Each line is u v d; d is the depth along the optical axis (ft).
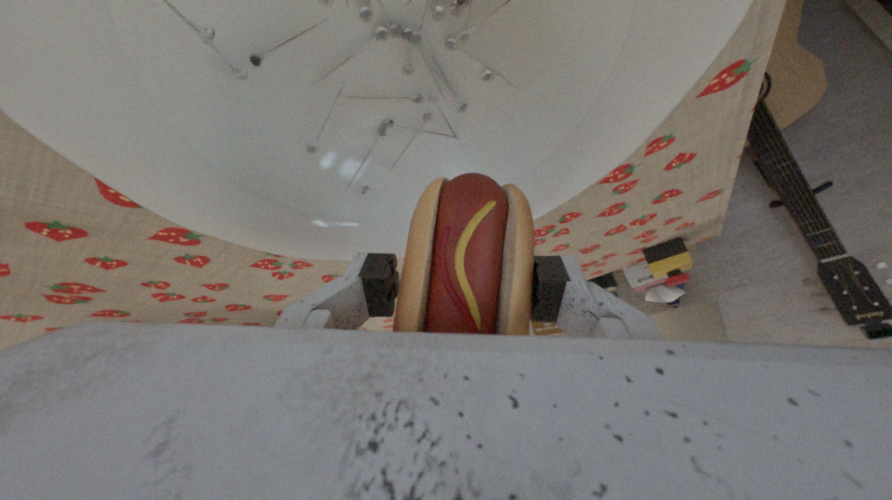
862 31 3.215
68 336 0.241
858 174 3.066
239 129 0.551
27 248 0.988
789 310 3.173
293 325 0.280
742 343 0.222
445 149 0.755
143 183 0.451
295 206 0.663
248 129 0.565
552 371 0.204
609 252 2.082
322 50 0.542
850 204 3.062
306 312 0.293
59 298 1.308
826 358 0.208
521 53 0.585
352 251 0.768
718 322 2.970
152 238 1.043
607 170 0.624
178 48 0.421
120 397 0.199
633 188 1.331
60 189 0.800
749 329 3.316
